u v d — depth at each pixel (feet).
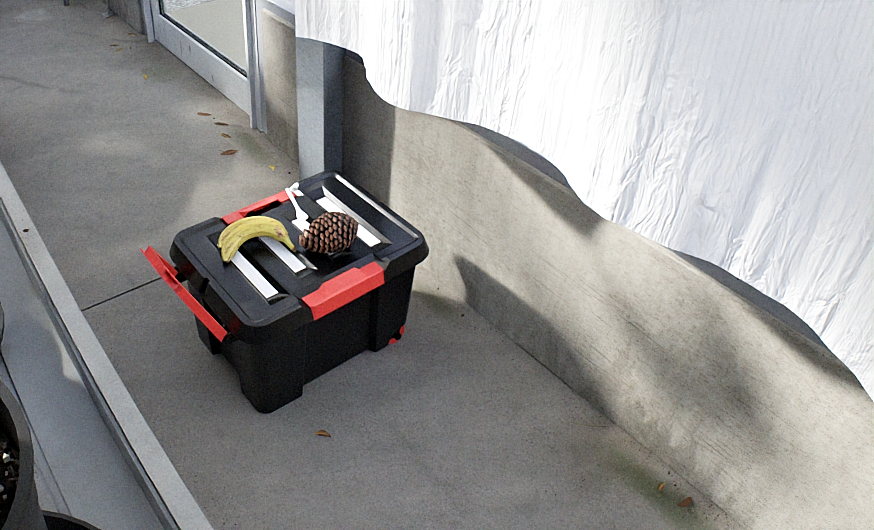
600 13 3.047
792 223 2.682
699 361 3.784
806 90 2.464
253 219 4.940
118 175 7.242
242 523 4.061
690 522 3.847
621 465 4.240
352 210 5.153
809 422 3.249
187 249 4.809
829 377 3.102
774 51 2.475
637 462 4.246
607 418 4.563
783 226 2.707
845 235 2.542
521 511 4.034
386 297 4.887
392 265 4.671
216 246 4.889
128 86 8.878
